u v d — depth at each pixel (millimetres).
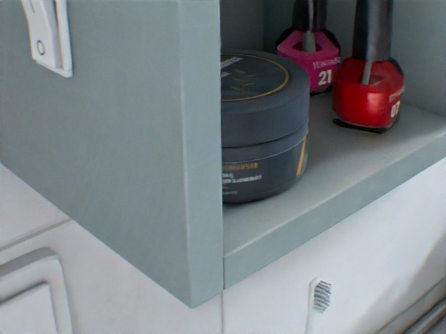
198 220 233
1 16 288
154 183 237
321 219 288
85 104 255
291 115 277
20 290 366
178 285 248
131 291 447
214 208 237
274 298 571
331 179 301
